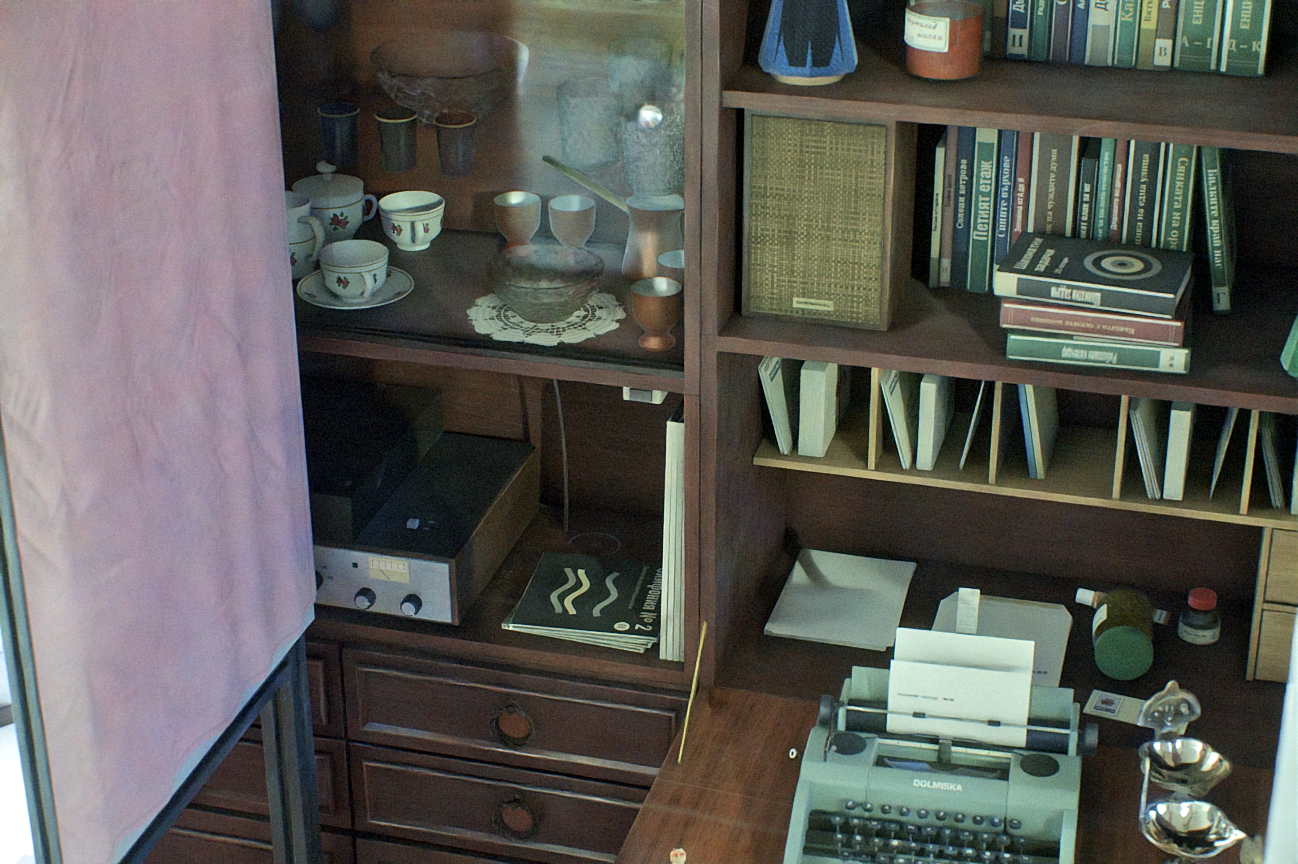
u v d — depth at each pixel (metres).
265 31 2.440
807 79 2.443
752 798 2.537
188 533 2.391
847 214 2.500
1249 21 2.437
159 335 2.283
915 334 2.544
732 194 2.535
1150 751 2.501
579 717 2.791
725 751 2.619
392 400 3.136
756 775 2.576
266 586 2.600
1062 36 2.495
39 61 1.999
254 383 2.511
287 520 2.622
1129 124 2.328
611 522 3.081
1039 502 2.933
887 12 2.691
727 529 2.709
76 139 2.066
